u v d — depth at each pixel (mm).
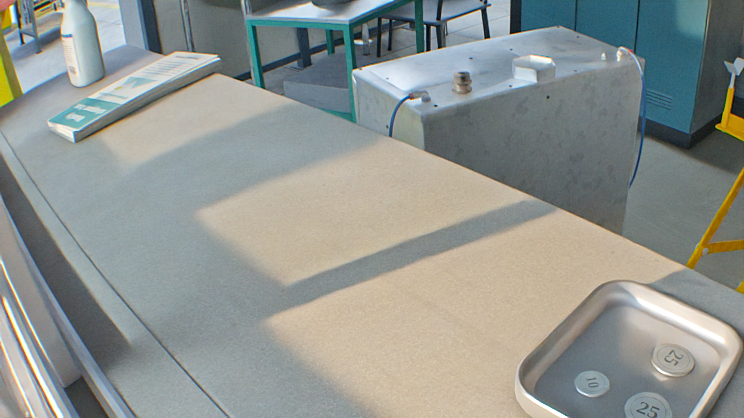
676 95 2446
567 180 1112
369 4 2132
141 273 399
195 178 495
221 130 564
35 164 548
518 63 990
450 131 906
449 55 1046
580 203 1168
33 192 501
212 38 2824
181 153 532
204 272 398
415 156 510
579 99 1017
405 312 368
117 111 607
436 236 424
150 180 497
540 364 330
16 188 512
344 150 521
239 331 356
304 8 2146
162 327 359
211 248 419
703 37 2220
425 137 887
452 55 1046
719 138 2676
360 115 1044
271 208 455
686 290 382
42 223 457
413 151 516
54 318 359
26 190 506
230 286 387
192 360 339
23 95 749
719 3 2194
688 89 2393
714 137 2681
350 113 2314
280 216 446
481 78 961
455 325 360
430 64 1012
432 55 1047
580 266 400
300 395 321
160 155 533
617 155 1153
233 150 530
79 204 475
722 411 311
